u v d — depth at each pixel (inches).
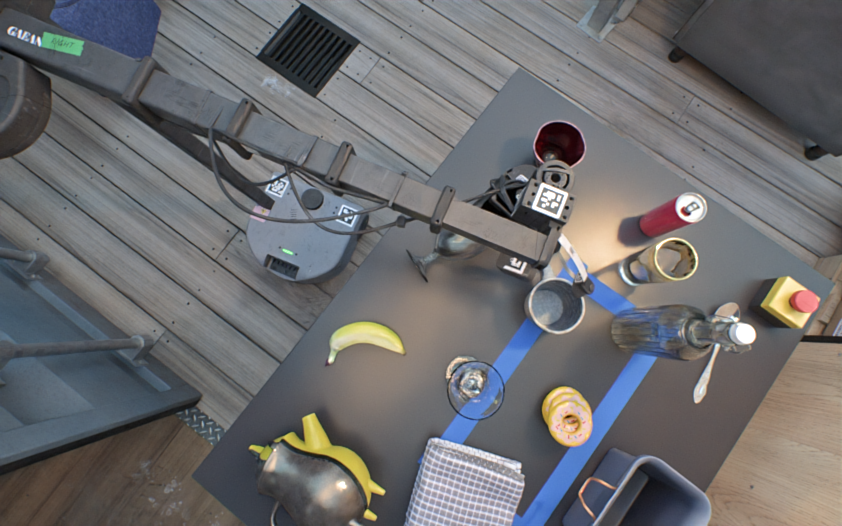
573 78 66.60
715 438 31.24
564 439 29.00
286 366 32.17
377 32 67.98
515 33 67.86
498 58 67.17
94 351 47.34
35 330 47.22
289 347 60.32
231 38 67.93
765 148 64.68
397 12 68.50
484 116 35.25
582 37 67.68
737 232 33.64
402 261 33.38
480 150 34.79
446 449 29.25
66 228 63.17
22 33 19.55
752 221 62.90
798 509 30.82
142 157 66.08
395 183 18.60
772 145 64.75
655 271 27.74
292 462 27.46
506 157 34.69
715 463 30.97
